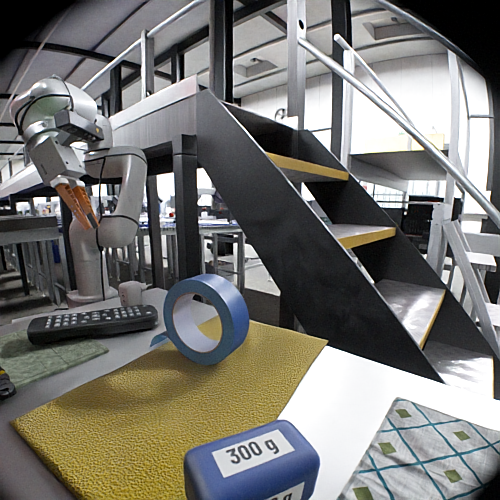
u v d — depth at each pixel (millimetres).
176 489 193
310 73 9644
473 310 2028
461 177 866
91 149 701
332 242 611
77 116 464
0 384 285
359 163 1706
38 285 3623
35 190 4365
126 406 276
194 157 869
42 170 490
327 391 310
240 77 10162
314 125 10330
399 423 255
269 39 7469
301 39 1132
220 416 270
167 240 4179
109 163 694
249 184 732
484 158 7039
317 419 268
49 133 487
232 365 357
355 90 9042
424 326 655
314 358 376
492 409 259
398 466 208
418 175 2329
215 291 321
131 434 240
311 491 177
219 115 752
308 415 274
